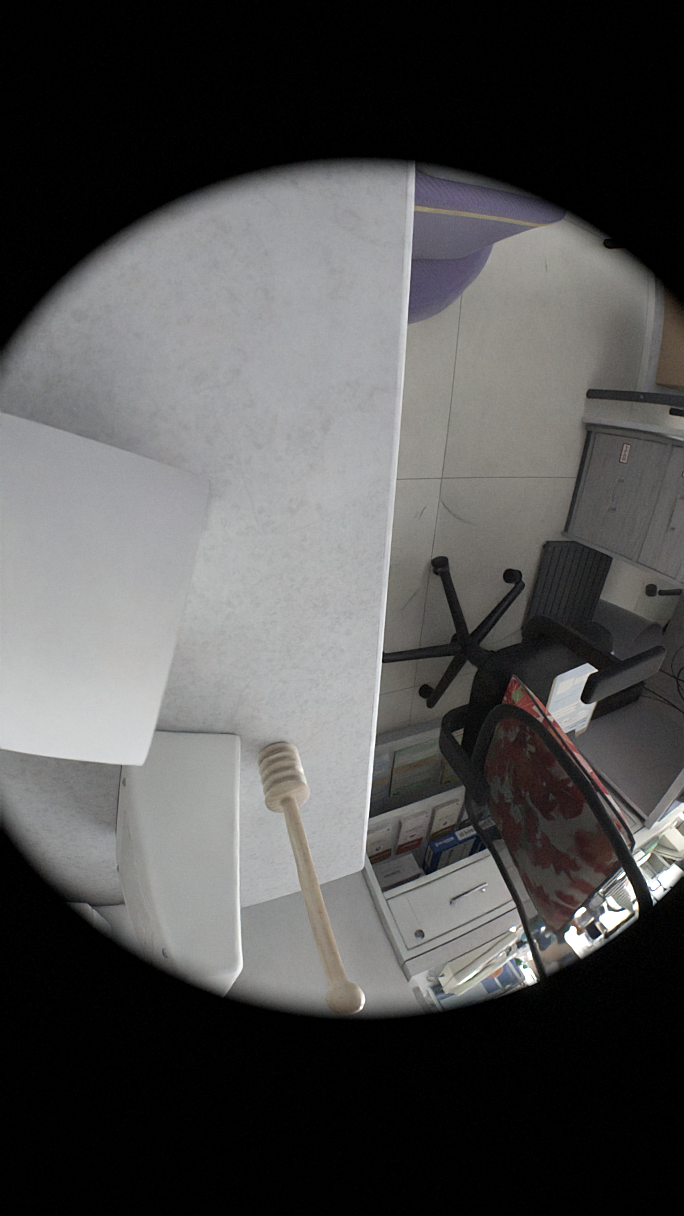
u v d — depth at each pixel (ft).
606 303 3.384
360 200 0.313
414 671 4.655
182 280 0.298
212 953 0.277
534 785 2.199
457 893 3.079
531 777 2.228
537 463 3.948
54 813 0.489
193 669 0.473
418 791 5.337
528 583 4.712
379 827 3.773
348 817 0.745
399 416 0.431
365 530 0.475
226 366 0.344
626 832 1.643
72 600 0.179
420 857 4.526
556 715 3.256
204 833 0.384
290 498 0.424
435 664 4.738
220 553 0.422
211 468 0.380
